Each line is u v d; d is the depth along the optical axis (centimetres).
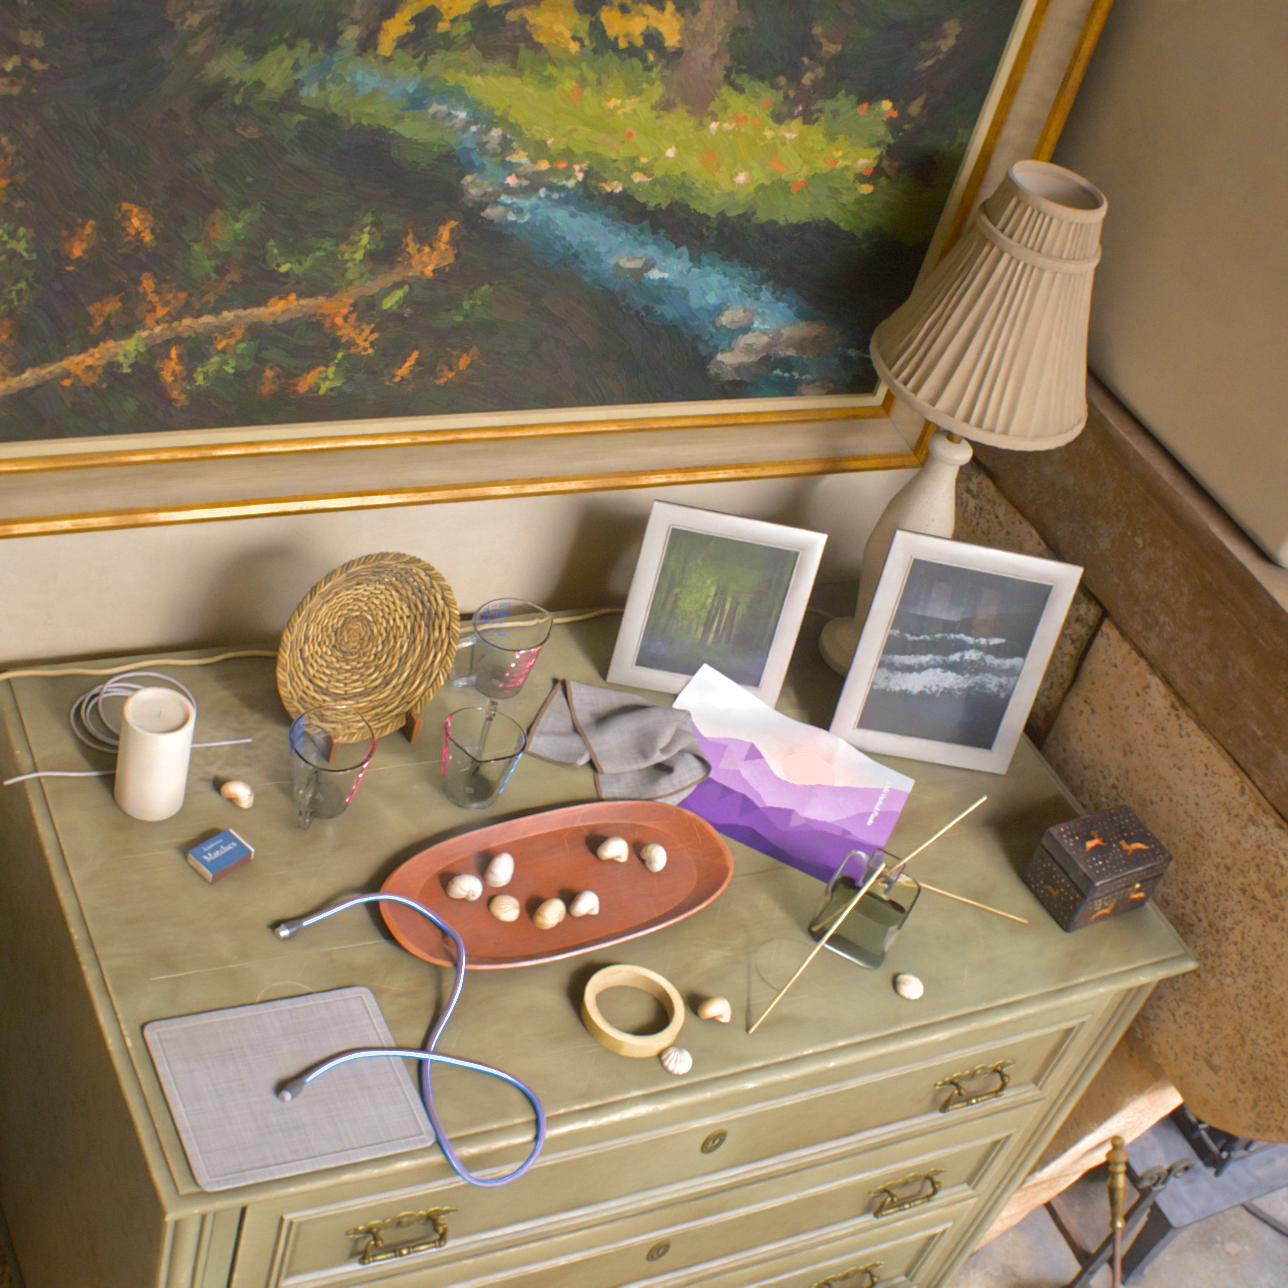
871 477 245.0
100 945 173.2
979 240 198.3
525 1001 181.3
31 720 192.5
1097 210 193.9
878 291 220.9
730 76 191.9
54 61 159.8
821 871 204.7
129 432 189.4
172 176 172.6
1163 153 202.3
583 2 178.9
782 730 220.8
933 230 218.1
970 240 200.0
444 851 191.4
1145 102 203.7
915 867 208.9
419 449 205.7
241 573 210.7
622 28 182.7
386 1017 175.7
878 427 234.4
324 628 197.5
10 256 170.5
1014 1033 202.8
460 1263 186.3
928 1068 200.4
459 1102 170.3
